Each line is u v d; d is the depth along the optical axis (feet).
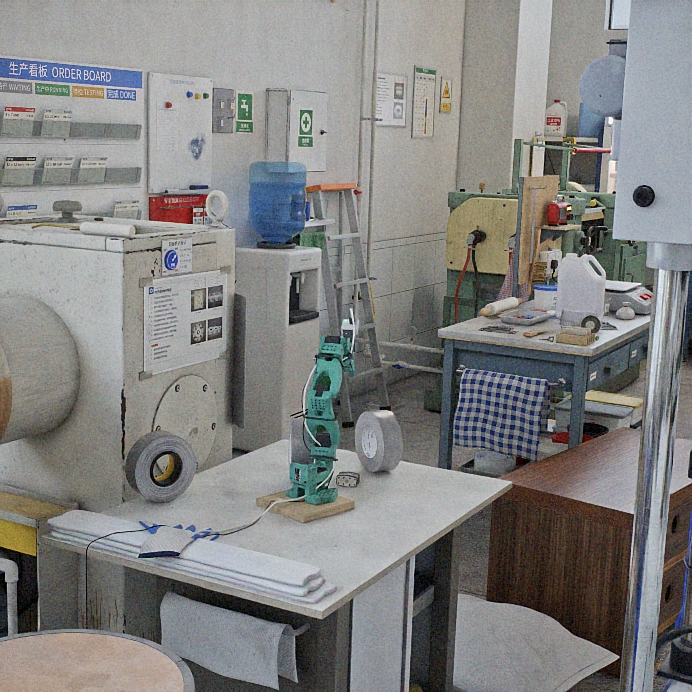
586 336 13.269
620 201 3.735
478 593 12.577
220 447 9.233
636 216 3.716
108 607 8.454
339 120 20.087
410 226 23.093
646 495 3.979
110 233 7.989
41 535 8.074
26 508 8.352
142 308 8.151
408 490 8.464
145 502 7.991
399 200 22.520
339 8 19.631
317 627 7.338
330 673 7.339
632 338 15.002
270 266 16.966
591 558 10.678
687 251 3.782
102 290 8.033
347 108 20.284
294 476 7.922
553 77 28.697
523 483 11.148
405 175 22.621
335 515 7.854
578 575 10.789
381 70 21.226
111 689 5.600
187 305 8.606
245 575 6.539
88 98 14.406
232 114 17.163
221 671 7.525
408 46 22.070
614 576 10.548
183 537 6.941
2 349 7.577
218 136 17.007
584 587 10.764
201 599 7.796
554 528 10.892
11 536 8.194
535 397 13.343
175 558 6.768
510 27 23.722
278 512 7.834
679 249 3.778
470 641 9.711
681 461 12.113
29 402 7.853
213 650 7.546
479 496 8.378
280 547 7.213
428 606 9.190
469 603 10.205
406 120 22.307
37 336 7.969
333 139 19.983
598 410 15.720
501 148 24.204
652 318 3.897
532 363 13.683
